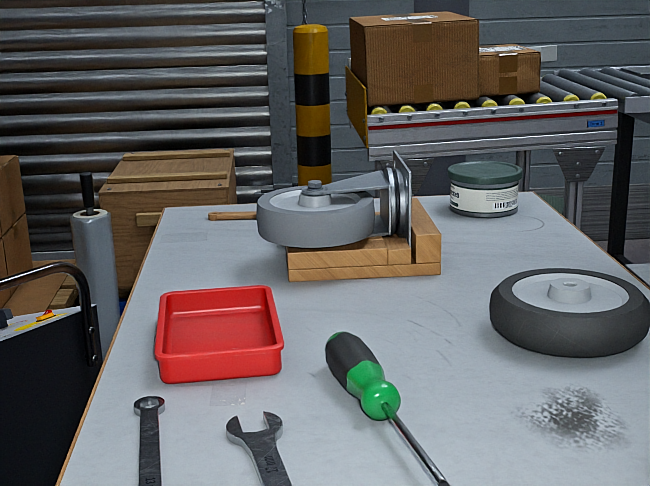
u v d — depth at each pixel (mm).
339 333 655
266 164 3545
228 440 569
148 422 584
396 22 2370
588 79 2632
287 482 510
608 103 2358
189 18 3349
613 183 3039
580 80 2678
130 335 736
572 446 552
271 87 3435
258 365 650
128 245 2772
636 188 3787
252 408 610
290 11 3464
